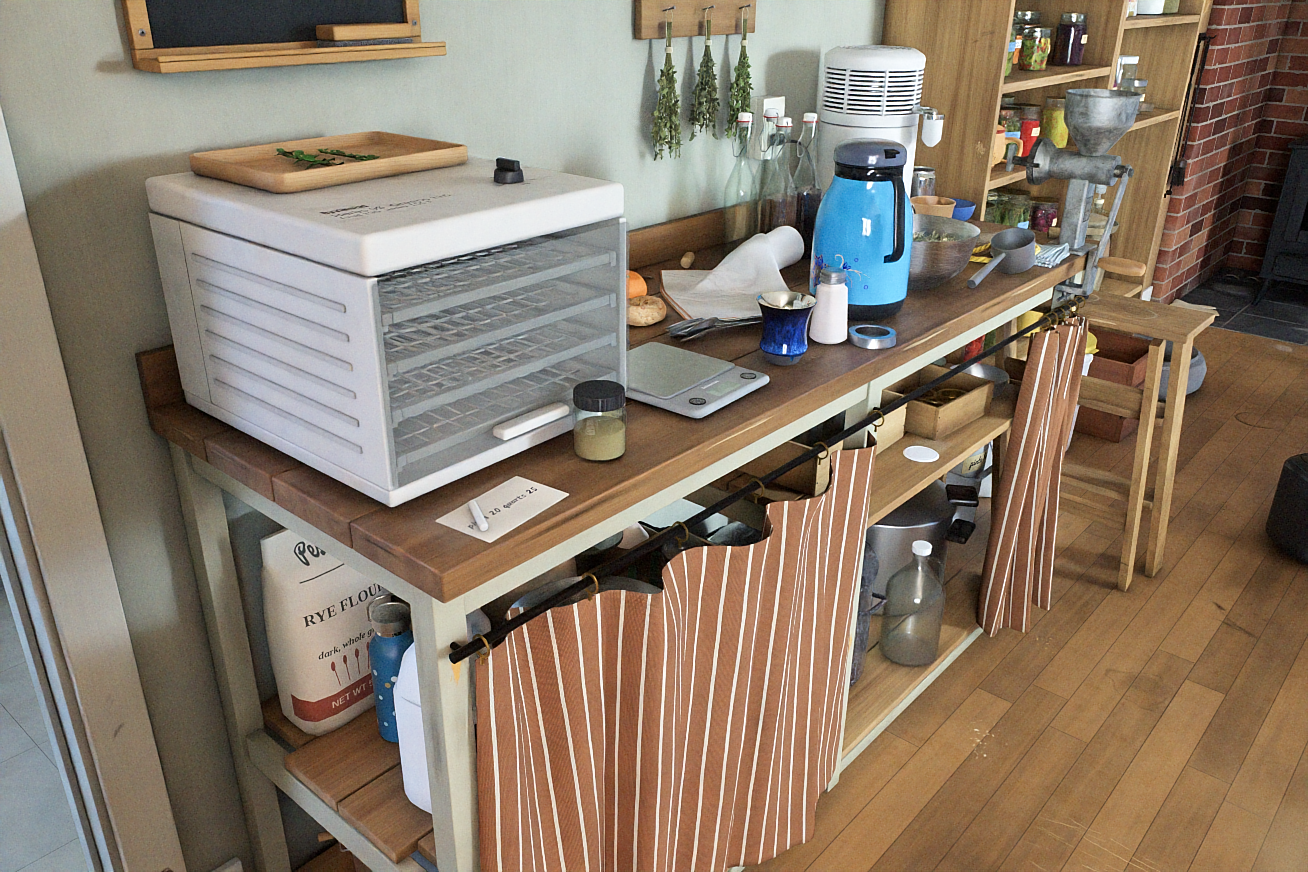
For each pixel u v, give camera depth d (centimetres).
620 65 178.0
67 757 142.4
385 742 148.1
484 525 102.9
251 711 151.6
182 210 114.0
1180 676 228.9
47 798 191.4
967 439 207.4
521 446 117.5
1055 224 288.3
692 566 130.3
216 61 119.4
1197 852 183.2
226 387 120.0
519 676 120.6
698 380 136.3
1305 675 229.8
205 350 121.2
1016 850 183.1
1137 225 346.9
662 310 162.9
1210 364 411.5
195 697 149.5
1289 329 451.8
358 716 153.1
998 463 263.0
